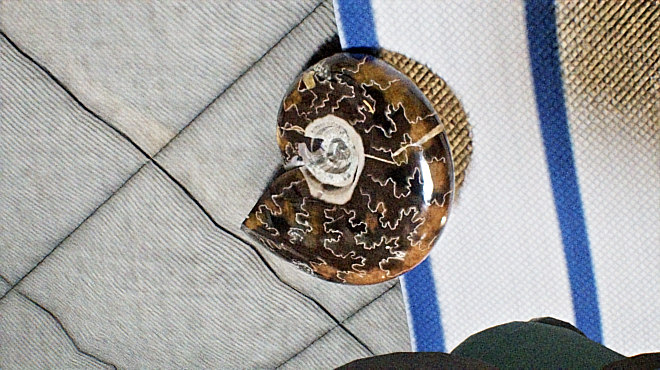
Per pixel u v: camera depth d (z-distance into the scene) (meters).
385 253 0.183
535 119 0.180
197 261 0.218
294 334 0.223
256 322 0.222
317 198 0.186
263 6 0.188
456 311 0.202
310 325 0.222
